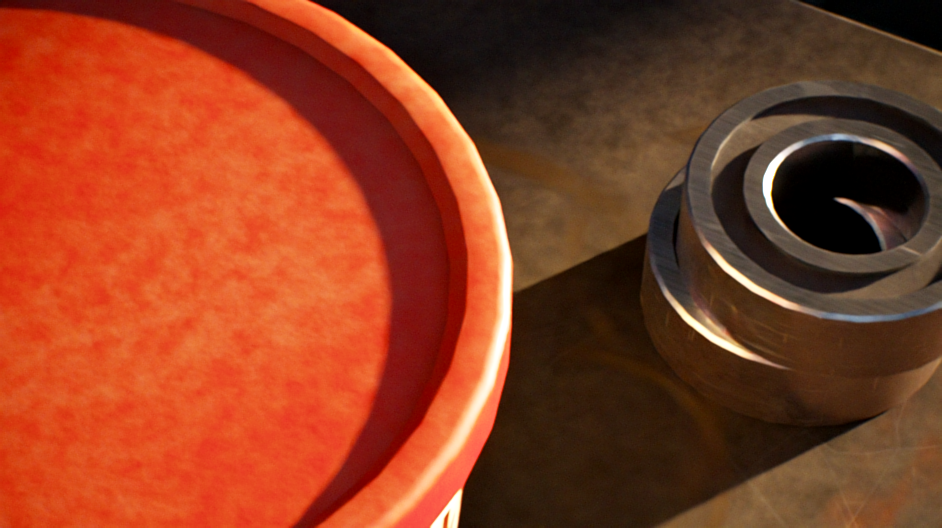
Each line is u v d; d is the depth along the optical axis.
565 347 0.449
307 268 0.350
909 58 0.496
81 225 0.353
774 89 0.447
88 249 0.351
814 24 0.501
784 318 0.420
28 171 0.359
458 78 0.488
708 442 0.437
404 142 0.365
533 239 0.464
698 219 0.428
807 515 0.428
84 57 0.373
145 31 0.377
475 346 0.341
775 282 0.420
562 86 0.488
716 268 0.424
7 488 0.326
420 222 0.356
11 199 0.356
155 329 0.343
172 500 0.326
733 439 0.438
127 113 0.367
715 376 0.438
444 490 0.332
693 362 0.440
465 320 0.343
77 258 0.350
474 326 0.343
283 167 0.362
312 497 0.327
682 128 0.483
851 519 0.428
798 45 0.497
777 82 0.491
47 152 0.362
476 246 0.351
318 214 0.356
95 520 0.323
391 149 0.364
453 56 0.492
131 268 0.349
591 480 0.431
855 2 1.823
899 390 0.440
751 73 0.492
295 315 0.345
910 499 0.431
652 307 0.446
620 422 0.439
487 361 0.339
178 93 0.370
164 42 0.376
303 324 0.344
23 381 0.336
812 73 0.493
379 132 0.366
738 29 0.500
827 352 0.422
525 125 0.482
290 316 0.345
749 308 0.423
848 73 0.493
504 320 0.344
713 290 0.428
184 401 0.335
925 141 0.442
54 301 0.345
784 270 0.423
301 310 0.346
